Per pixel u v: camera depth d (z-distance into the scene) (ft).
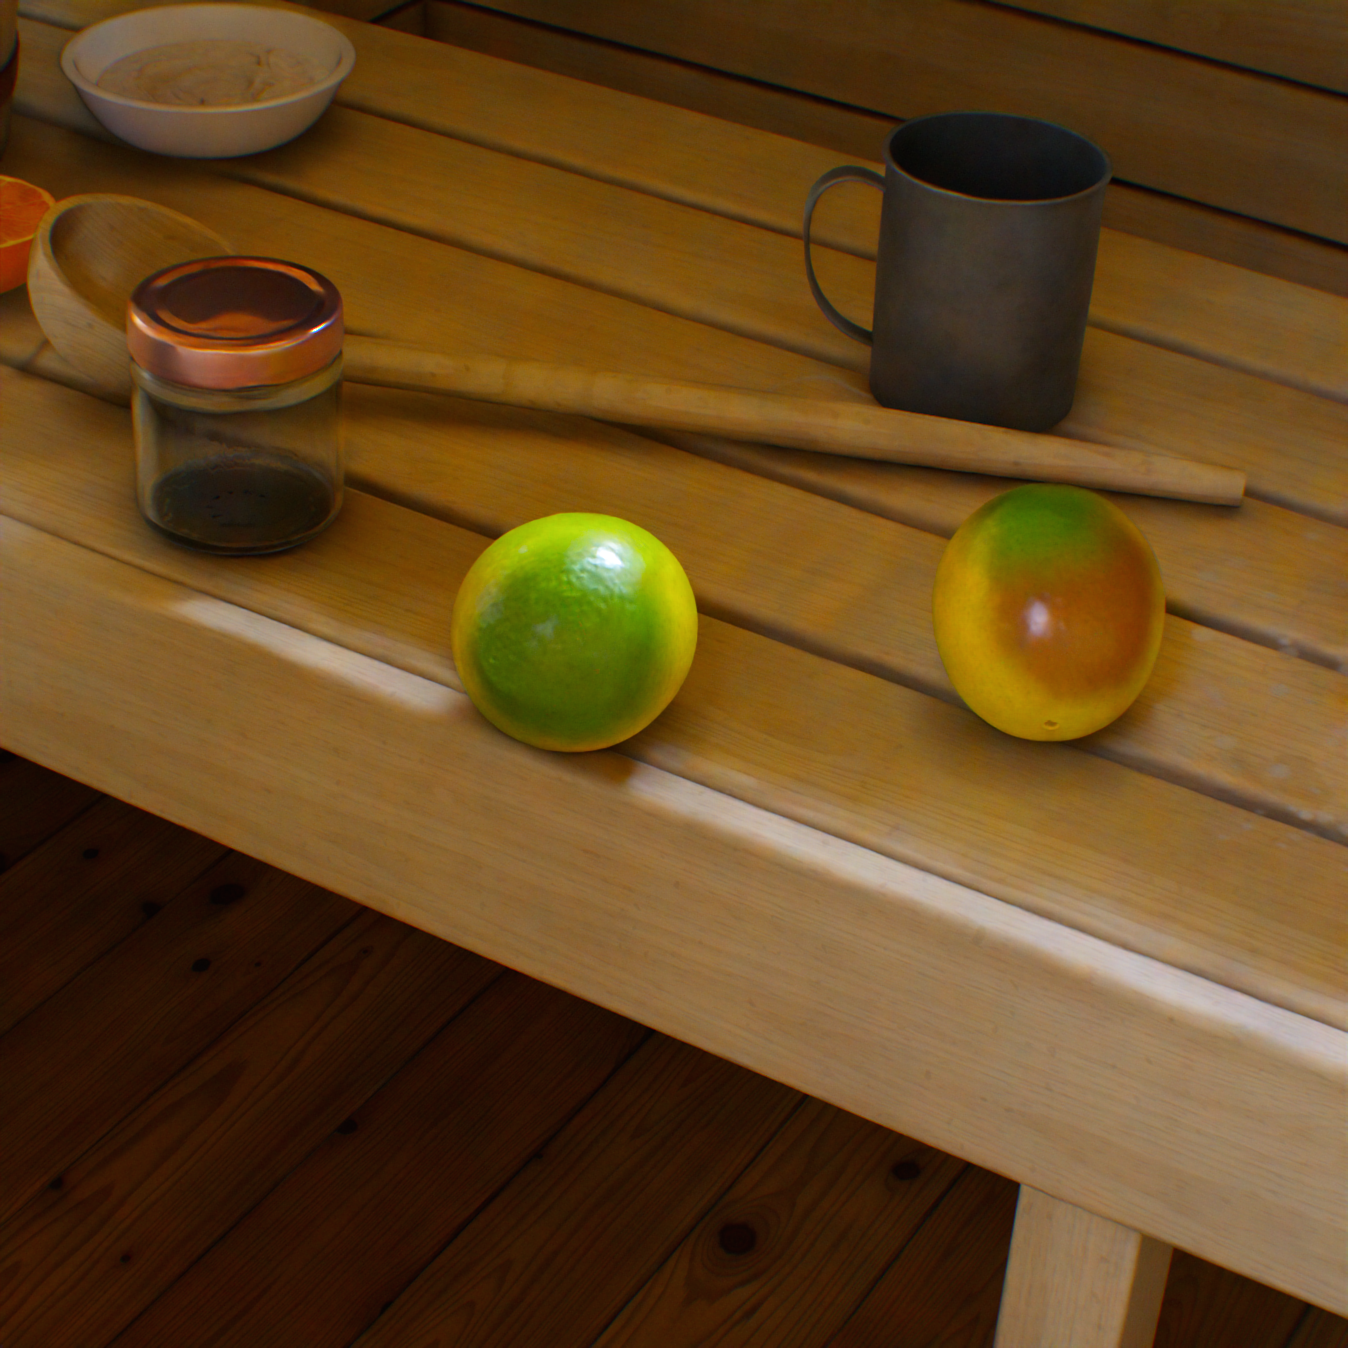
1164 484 3.488
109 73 4.255
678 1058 5.133
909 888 2.863
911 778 3.018
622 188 4.207
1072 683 2.946
